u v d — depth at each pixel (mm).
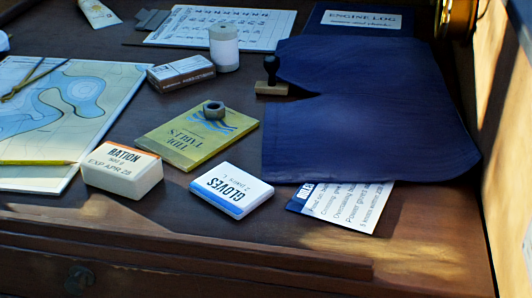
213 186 652
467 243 587
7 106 829
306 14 1164
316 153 720
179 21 1121
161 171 676
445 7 811
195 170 700
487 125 656
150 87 891
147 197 655
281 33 1066
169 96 865
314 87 865
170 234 570
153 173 661
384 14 1108
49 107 826
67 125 782
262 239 593
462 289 534
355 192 655
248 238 595
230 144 749
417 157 714
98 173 651
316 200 643
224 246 555
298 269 551
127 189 642
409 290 538
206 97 862
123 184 640
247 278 573
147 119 806
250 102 848
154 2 1230
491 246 580
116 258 595
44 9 1196
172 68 895
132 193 642
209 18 1135
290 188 667
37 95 857
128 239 574
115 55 994
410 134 762
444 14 812
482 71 717
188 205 642
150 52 1005
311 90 853
